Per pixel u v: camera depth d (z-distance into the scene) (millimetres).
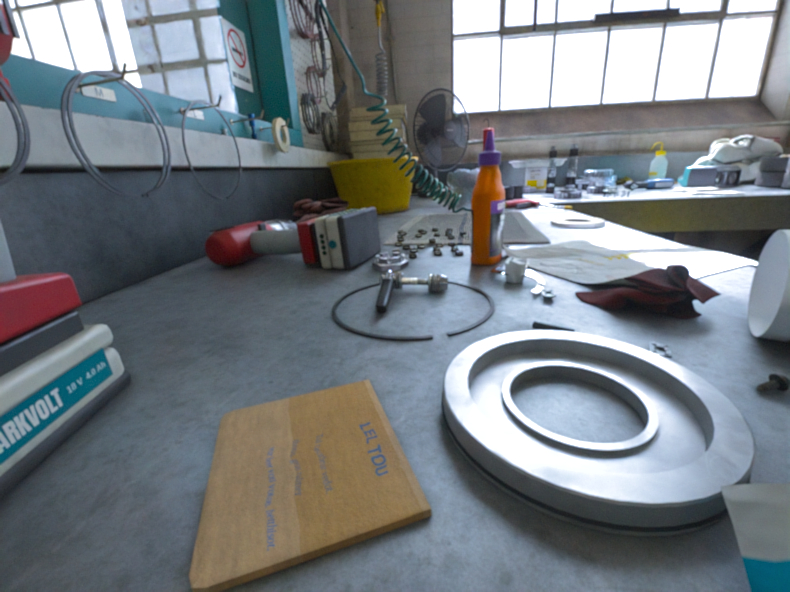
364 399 207
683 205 1180
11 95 305
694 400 177
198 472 166
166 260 557
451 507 142
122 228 477
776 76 1879
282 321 338
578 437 174
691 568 115
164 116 560
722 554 118
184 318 360
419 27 1882
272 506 142
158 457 177
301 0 1163
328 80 1528
